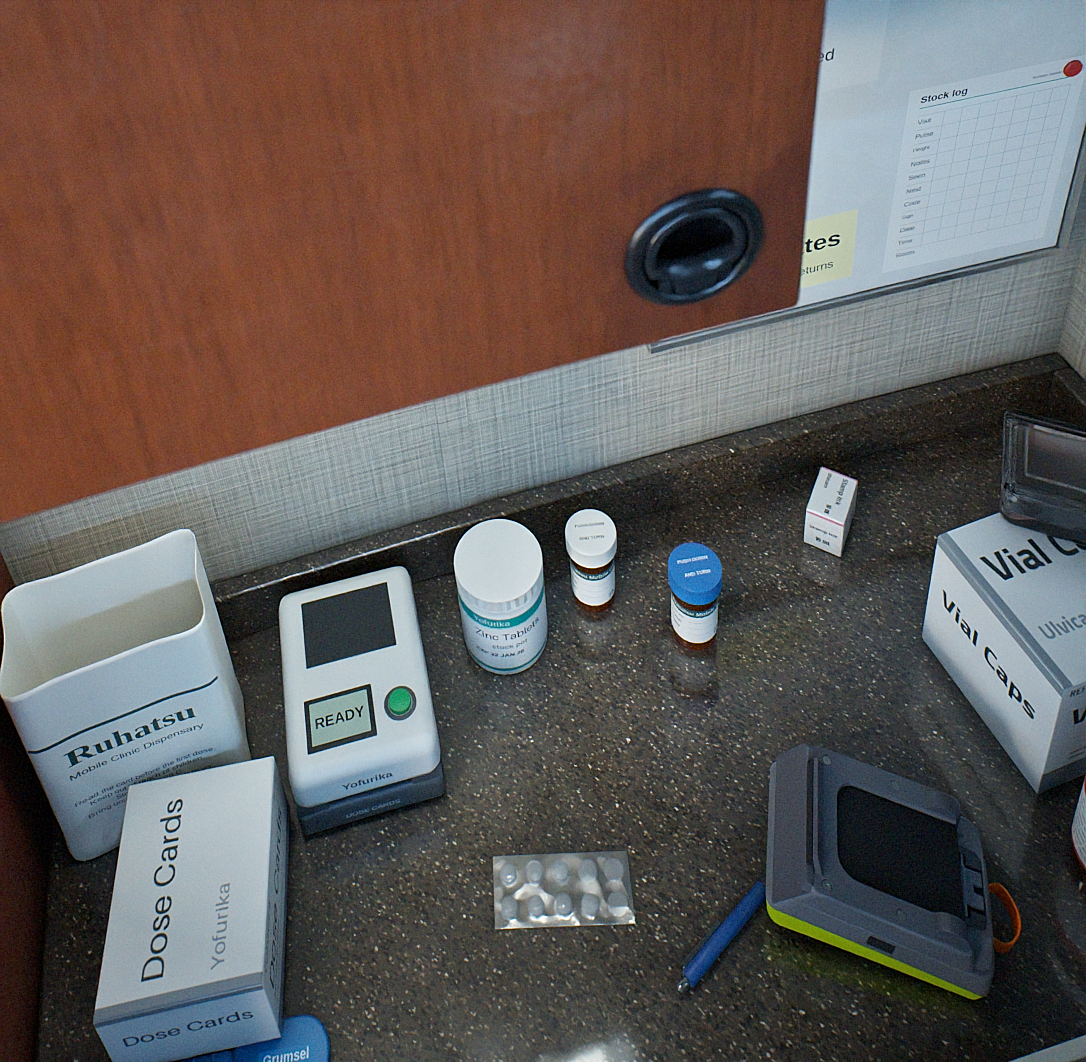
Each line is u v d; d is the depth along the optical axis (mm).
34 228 441
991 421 1197
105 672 858
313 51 432
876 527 1119
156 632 974
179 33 414
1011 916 872
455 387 542
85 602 931
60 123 421
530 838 938
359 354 517
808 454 1156
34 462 501
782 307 569
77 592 923
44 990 898
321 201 468
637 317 549
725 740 981
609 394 1072
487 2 439
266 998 825
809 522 1093
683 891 905
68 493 515
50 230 444
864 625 1047
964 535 963
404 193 477
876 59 925
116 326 475
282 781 985
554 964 877
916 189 1012
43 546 989
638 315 548
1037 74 975
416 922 903
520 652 1019
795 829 869
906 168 996
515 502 1098
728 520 1134
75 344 474
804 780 884
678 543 1118
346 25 429
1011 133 1004
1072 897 893
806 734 982
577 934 889
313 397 523
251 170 452
